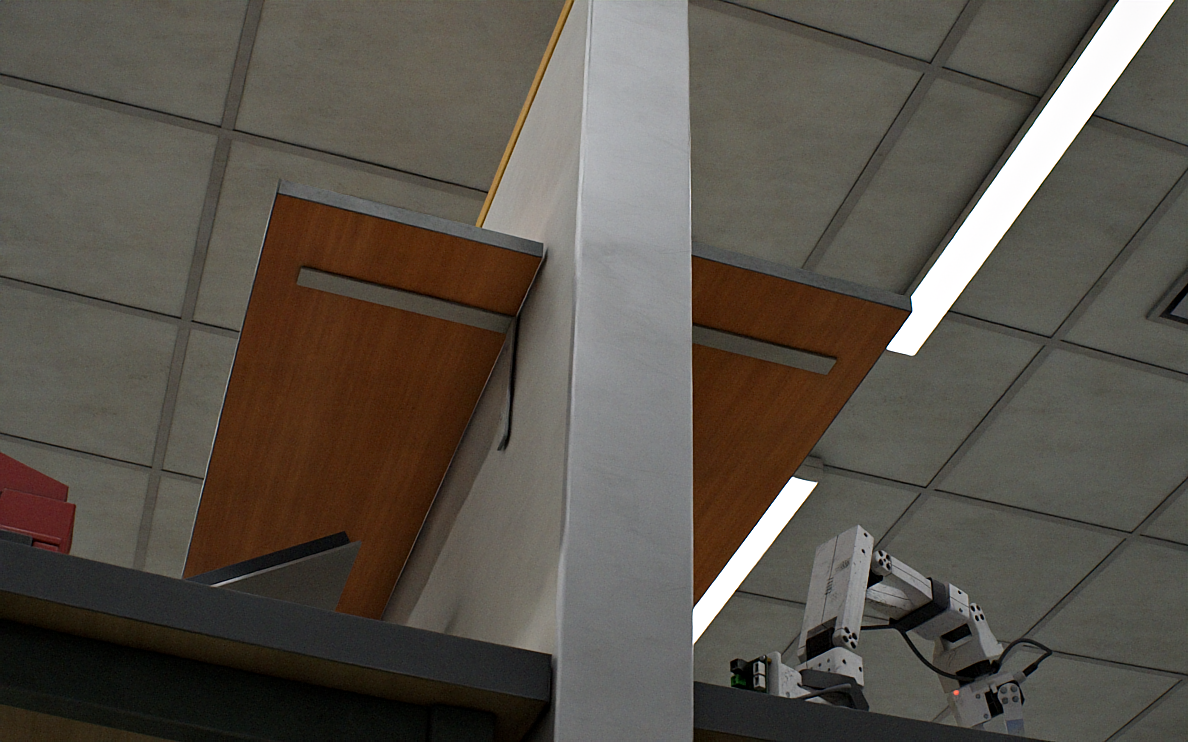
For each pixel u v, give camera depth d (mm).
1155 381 3650
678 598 1195
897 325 1576
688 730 1131
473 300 1569
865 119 3083
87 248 3429
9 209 3343
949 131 3097
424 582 1787
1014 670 4688
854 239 3334
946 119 3074
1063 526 4108
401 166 3220
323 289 1558
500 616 1365
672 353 1338
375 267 1538
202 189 3284
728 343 1599
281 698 1108
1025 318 3501
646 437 1277
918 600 1523
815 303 1556
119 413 3874
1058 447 3852
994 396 3710
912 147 3133
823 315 1569
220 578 1493
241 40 2976
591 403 1280
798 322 1578
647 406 1296
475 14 2923
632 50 1556
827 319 1573
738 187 3234
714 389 1661
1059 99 2949
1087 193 3206
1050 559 4227
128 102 3106
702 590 1956
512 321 1581
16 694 1053
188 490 4112
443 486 1806
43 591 1056
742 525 1847
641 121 1498
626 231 1406
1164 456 3868
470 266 1533
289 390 1686
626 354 1322
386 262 1532
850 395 1662
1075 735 5007
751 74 3009
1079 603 4394
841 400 1668
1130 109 3030
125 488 4118
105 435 3945
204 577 1489
